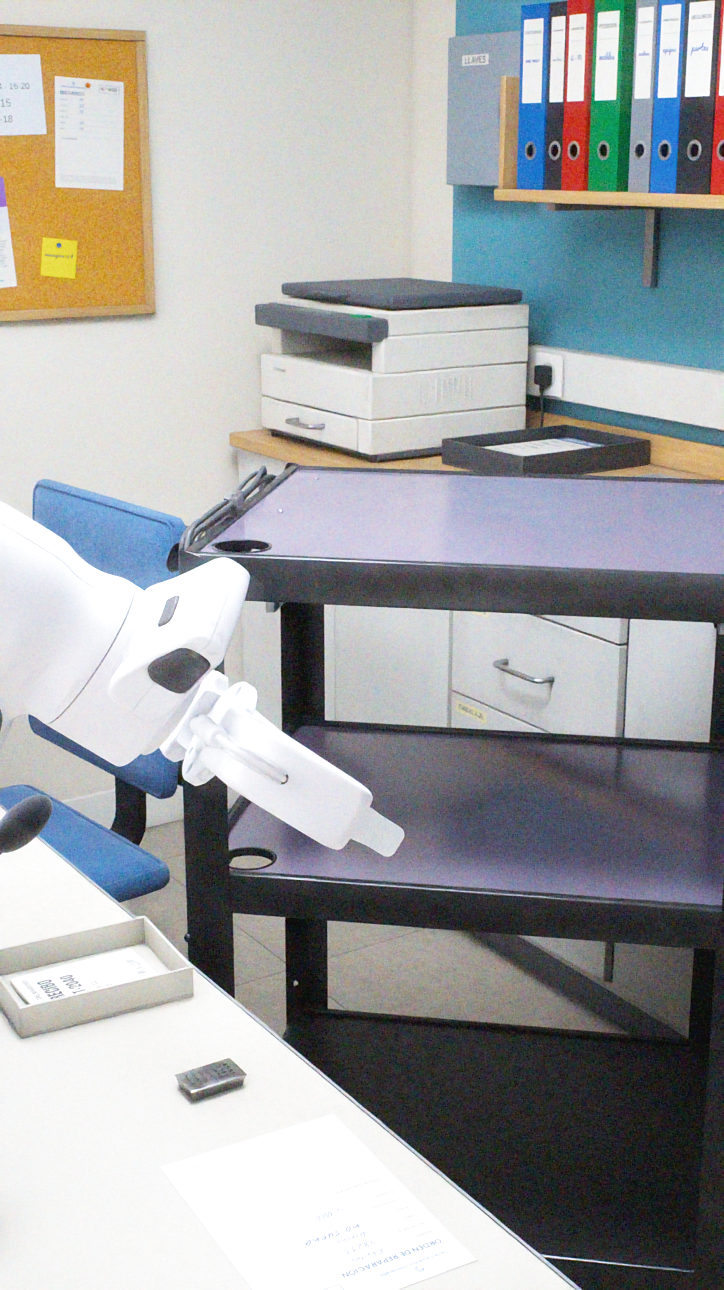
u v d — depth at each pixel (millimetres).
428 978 3122
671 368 3128
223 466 3709
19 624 829
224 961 1963
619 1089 2389
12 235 3299
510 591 1783
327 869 1963
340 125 3664
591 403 3332
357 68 3653
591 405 3334
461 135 3496
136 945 1593
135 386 3542
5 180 3264
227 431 3693
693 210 3083
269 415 3555
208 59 3454
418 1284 1120
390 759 2325
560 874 1953
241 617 3832
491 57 3374
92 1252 1152
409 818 2117
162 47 3392
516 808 2151
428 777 2258
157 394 3575
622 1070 2439
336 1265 1138
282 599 1826
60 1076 1372
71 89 3292
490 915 1894
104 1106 1329
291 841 2043
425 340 3259
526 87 2980
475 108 3443
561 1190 2154
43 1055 1404
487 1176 2183
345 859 1992
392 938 3281
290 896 1928
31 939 1612
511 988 3085
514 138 3067
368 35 3648
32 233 3320
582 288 3374
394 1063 2454
